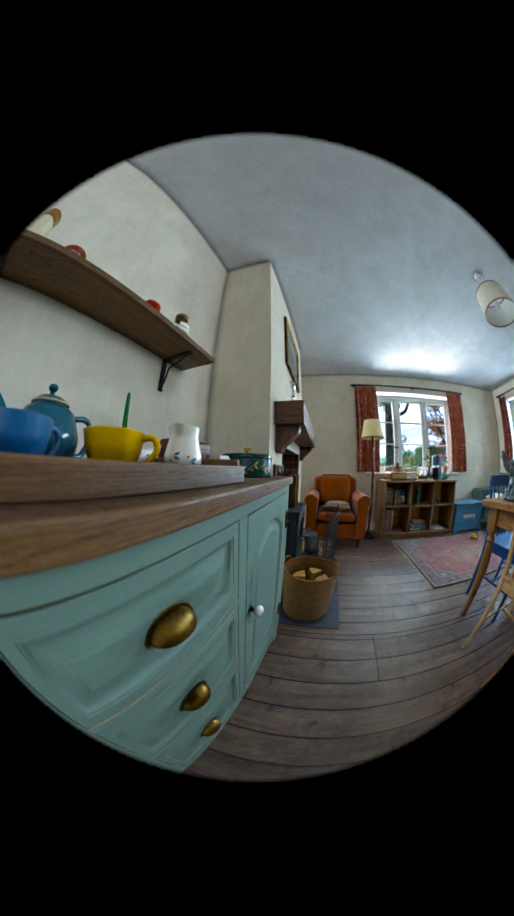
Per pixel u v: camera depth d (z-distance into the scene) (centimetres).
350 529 199.7
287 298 142.3
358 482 271.1
